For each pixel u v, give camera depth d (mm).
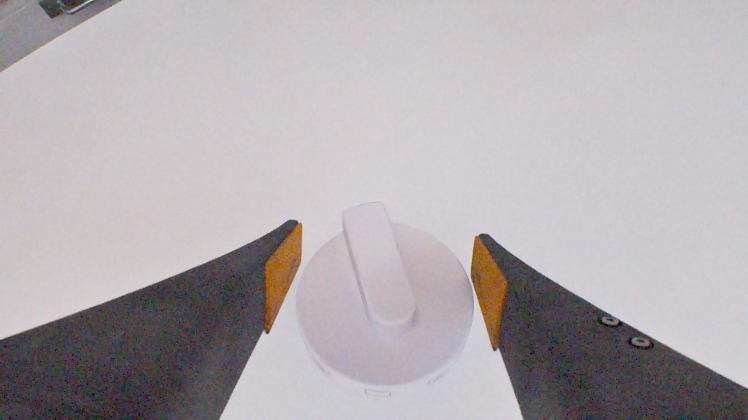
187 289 95
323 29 398
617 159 362
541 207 352
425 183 358
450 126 371
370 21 400
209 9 407
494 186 357
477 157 364
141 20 406
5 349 65
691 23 399
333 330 147
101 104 382
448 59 388
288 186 359
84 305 336
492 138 368
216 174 363
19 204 359
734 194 353
